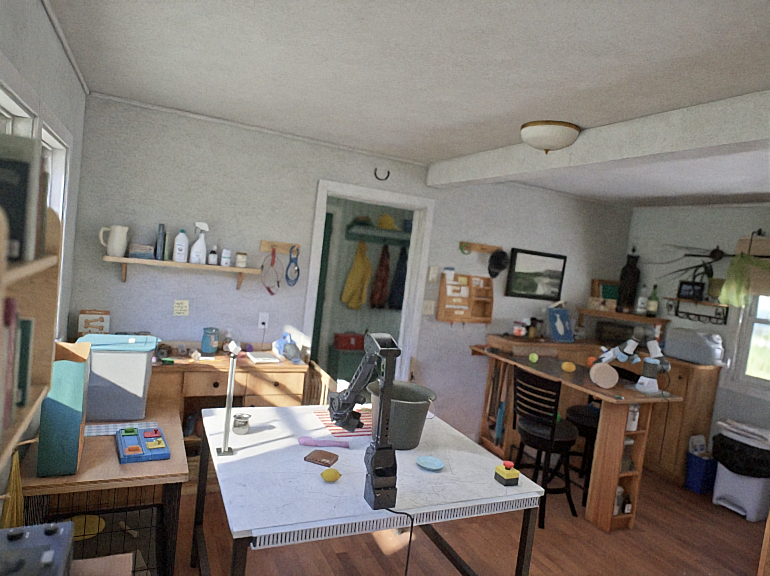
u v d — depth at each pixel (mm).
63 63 2175
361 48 1843
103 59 2315
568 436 3183
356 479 1838
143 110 3050
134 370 2683
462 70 1941
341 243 5828
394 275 6075
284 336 3490
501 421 3913
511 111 2381
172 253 3211
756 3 1269
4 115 1679
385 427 1690
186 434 3013
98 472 1929
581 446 4593
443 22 1566
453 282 4158
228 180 3309
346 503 1657
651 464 4303
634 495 3258
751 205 4002
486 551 2821
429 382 4180
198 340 3340
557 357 4225
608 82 1892
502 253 4214
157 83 2603
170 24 1827
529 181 4220
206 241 3292
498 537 2981
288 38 1829
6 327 811
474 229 4204
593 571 2749
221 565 2439
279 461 1913
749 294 3912
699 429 4100
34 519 2282
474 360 4358
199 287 3305
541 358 4081
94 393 2464
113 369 2644
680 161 2956
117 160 3020
